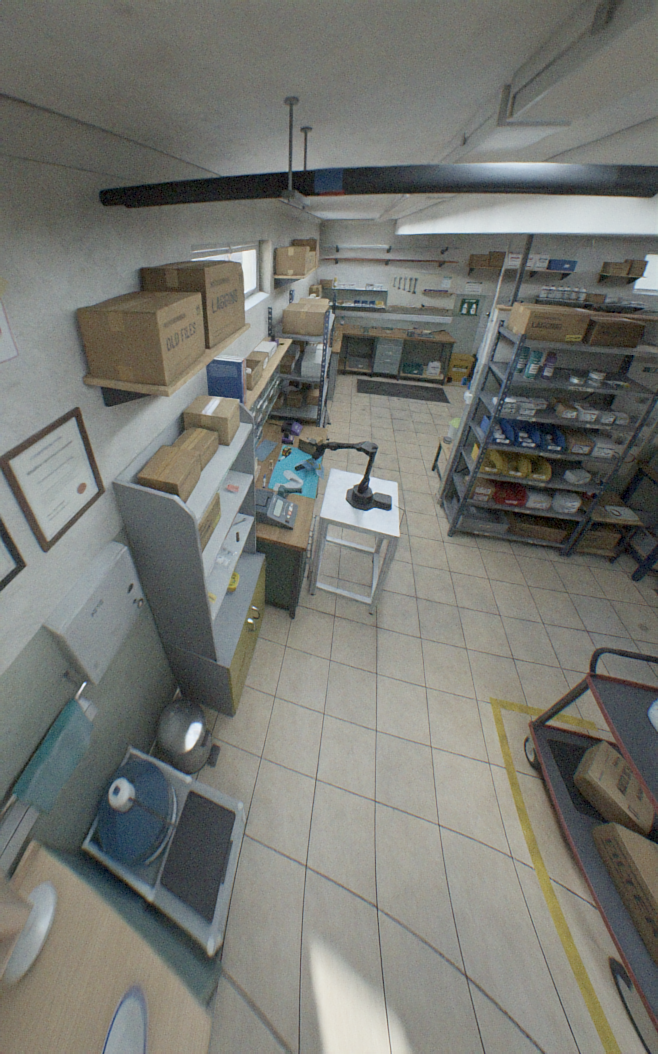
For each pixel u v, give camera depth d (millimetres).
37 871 713
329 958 951
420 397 5139
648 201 574
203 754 1376
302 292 4508
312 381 2800
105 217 878
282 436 2797
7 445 673
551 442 2268
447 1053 869
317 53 433
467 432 2670
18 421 695
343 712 1634
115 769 1142
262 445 2675
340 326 6067
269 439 2760
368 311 5993
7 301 642
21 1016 591
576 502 2264
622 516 2194
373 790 1320
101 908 669
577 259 4587
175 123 715
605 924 933
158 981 604
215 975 818
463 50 406
